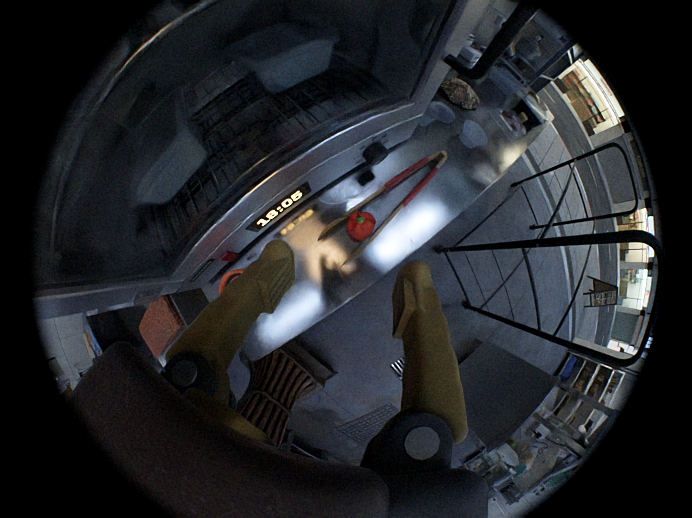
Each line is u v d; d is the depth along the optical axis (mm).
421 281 91
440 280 1151
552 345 1206
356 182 275
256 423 431
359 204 246
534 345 1188
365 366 1134
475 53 241
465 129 283
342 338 1131
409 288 86
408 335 69
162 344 231
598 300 876
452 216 279
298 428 1114
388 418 1131
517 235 1177
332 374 1008
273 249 100
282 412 559
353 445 1126
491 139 285
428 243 1149
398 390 1139
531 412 315
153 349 229
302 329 271
